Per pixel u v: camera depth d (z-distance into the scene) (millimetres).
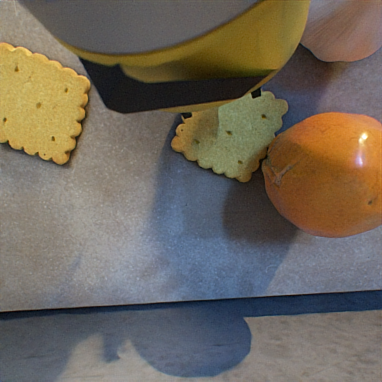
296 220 139
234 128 172
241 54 80
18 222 195
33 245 200
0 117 170
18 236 198
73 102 168
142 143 180
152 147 181
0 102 168
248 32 73
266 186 152
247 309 230
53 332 220
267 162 151
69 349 203
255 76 88
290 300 237
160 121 177
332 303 230
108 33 51
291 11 76
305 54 166
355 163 115
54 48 166
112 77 64
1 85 165
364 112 175
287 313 223
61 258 202
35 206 192
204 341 202
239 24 53
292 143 134
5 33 163
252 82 93
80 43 57
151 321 225
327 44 138
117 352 197
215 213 193
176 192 189
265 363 181
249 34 74
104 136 179
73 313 240
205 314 228
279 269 204
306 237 197
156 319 226
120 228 196
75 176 186
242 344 197
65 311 243
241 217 194
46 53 166
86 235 197
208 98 89
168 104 79
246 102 168
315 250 200
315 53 148
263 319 218
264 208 192
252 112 169
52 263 203
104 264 203
